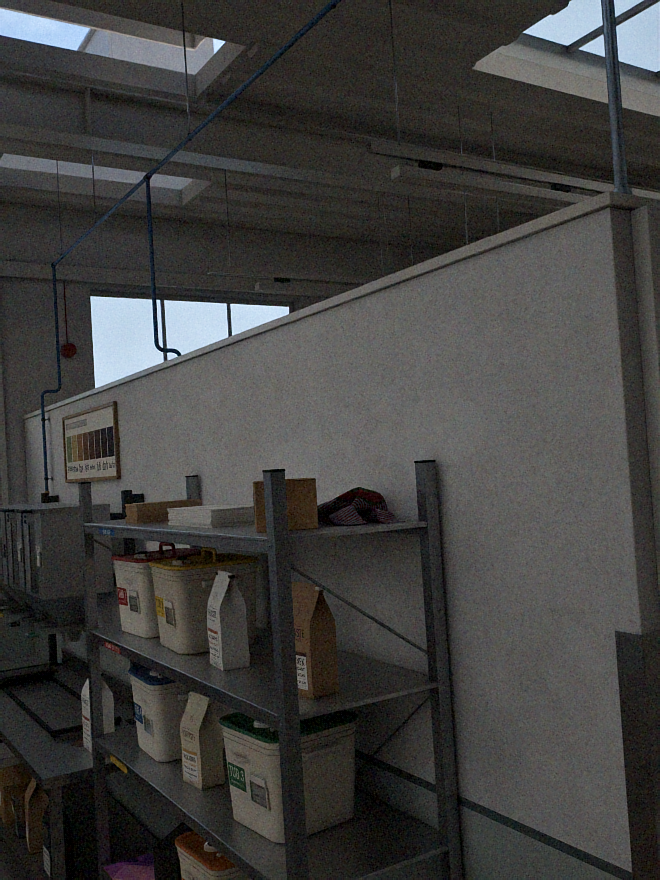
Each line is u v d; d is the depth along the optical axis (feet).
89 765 10.578
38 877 11.406
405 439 7.141
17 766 14.179
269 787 6.809
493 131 16.613
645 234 5.281
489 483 6.290
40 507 12.846
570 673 5.685
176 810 7.784
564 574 5.700
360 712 7.869
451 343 6.599
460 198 17.305
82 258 20.116
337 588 8.134
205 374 10.581
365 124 16.122
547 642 5.852
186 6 11.715
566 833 5.765
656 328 5.243
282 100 14.873
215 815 7.455
